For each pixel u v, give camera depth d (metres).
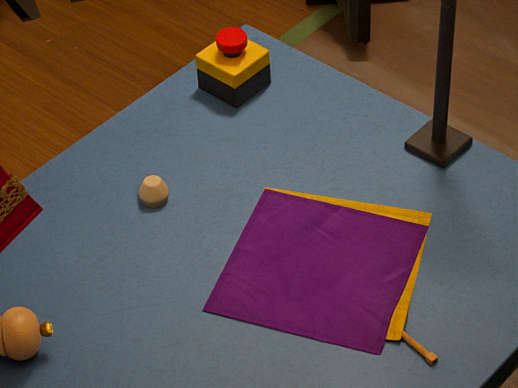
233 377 1.355
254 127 1.640
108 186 1.572
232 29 1.657
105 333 1.405
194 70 1.727
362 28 2.879
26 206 1.079
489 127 2.780
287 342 1.387
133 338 1.398
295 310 1.416
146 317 1.419
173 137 1.632
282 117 1.652
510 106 2.827
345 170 1.576
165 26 3.082
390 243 1.483
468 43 2.992
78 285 1.457
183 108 1.672
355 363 1.363
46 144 2.793
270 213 1.525
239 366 1.366
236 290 1.440
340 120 1.643
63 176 1.587
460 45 2.988
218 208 1.537
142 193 1.534
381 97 1.673
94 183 1.576
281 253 1.478
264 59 1.665
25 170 2.736
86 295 1.446
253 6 3.127
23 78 2.960
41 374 1.368
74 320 1.420
